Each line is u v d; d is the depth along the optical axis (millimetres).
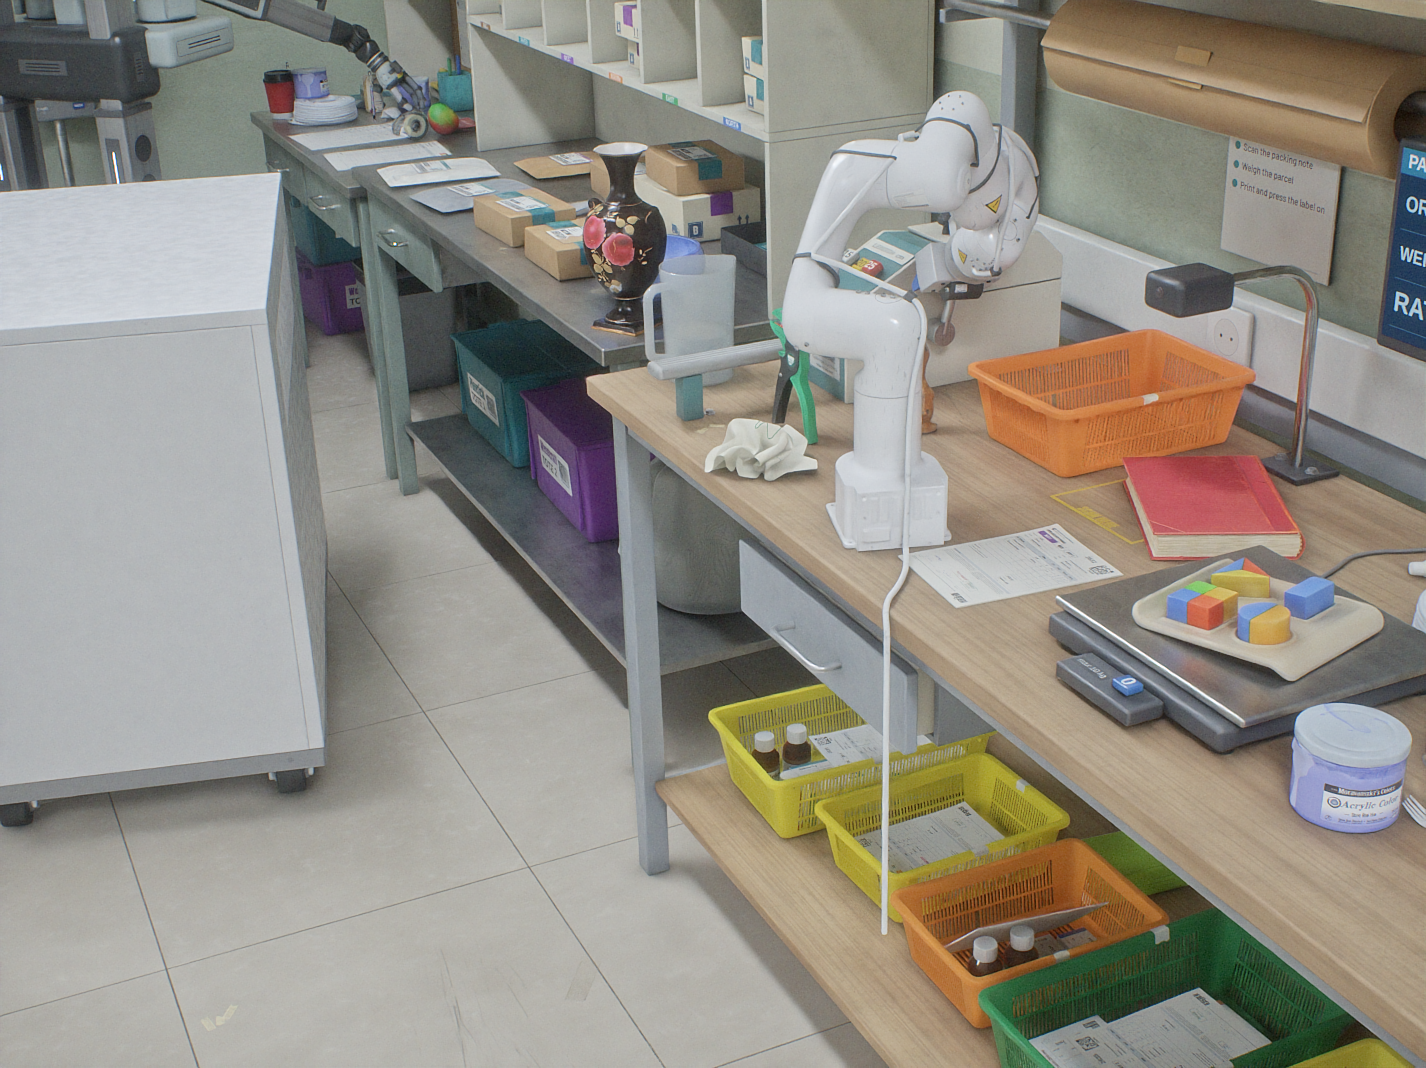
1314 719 1637
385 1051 2700
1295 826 1623
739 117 3132
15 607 3032
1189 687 1766
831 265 2199
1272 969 2382
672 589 3512
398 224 4092
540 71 4413
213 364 2933
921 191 2171
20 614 3038
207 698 3160
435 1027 2746
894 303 2120
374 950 2922
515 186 4001
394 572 4213
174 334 2903
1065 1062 2272
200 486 3009
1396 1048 1461
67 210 3540
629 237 3007
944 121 2187
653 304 3243
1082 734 1778
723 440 2520
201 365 2930
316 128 5033
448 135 4896
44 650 3071
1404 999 1405
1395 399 2247
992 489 2335
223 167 5947
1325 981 1469
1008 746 3085
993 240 2371
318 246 5716
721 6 3170
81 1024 2777
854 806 2875
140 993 2841
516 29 4080
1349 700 1770
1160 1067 2256
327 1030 2747
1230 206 2508
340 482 4720
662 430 2562
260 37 5851
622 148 3049
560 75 4438
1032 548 2165
